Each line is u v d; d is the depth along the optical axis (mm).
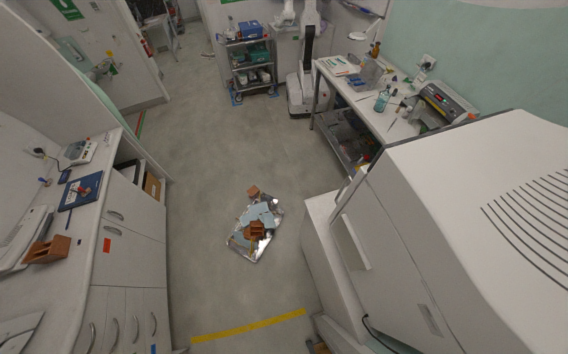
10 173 855
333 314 904
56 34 1675
